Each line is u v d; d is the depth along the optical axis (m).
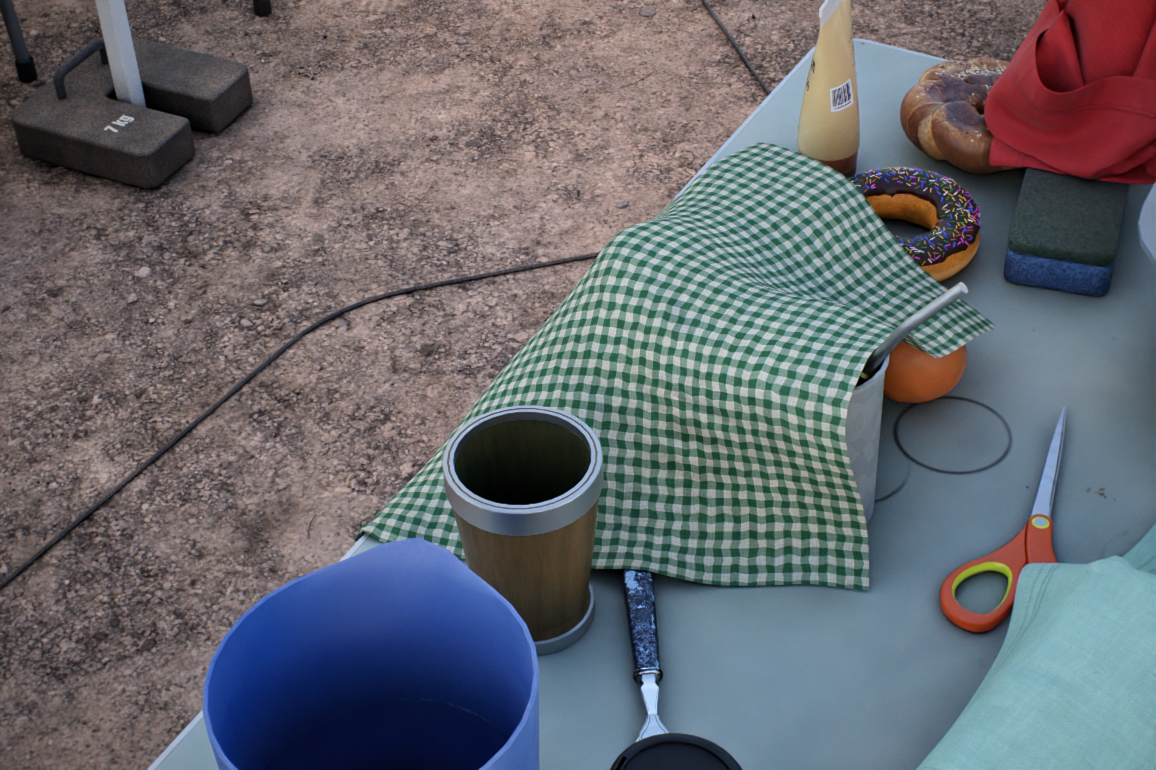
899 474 1.087
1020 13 2.842
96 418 2.229
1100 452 1.094
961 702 0.960
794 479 1.004
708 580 1.025
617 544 1.037
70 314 2.381
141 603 2.002
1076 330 1.177
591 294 1.069
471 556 0.963
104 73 2.695
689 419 1.021
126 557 2.054
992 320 1.188
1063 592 0.919
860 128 1.356
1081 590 0.909
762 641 0.996
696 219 1.107
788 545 1.025
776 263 1.101
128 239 2.497
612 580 1.033
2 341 2.345
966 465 1.090
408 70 2.788
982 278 1.220
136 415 2.230
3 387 2.279
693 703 0.966
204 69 2.693
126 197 2.570
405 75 2.778
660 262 1.058
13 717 1.892
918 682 0.971
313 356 2.300
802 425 0.975
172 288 2.411
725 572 1.028
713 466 1.026
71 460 2.176
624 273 1.058
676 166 2.574
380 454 2.163
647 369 1.033
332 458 2.161
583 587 0.985
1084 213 1.214
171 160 2.583
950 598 1.003
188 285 2.417
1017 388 1.139
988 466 1.088
